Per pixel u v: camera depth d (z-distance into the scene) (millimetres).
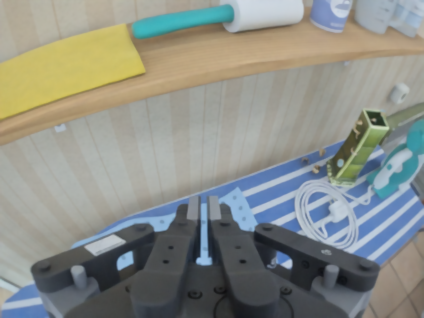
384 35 381
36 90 218
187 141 559
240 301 59
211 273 84
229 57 269
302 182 686
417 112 958
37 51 260
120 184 571
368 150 584
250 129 620
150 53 267
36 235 573
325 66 557
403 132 1164
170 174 621
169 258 82
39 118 204
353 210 638
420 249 1429
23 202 469
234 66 261
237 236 98
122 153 503
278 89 553
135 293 60
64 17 270
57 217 558
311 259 91
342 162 641
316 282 85
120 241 99
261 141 678
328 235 594
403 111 956
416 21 379
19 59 251
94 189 544
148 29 246
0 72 237
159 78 240
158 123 486
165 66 252
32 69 241
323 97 647
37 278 68
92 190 544
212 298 71
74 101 216
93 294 77
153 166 573
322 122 742
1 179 397
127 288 72
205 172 677
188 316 63
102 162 496
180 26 262
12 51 261
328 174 701
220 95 499
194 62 259
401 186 671
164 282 65
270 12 289
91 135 436
